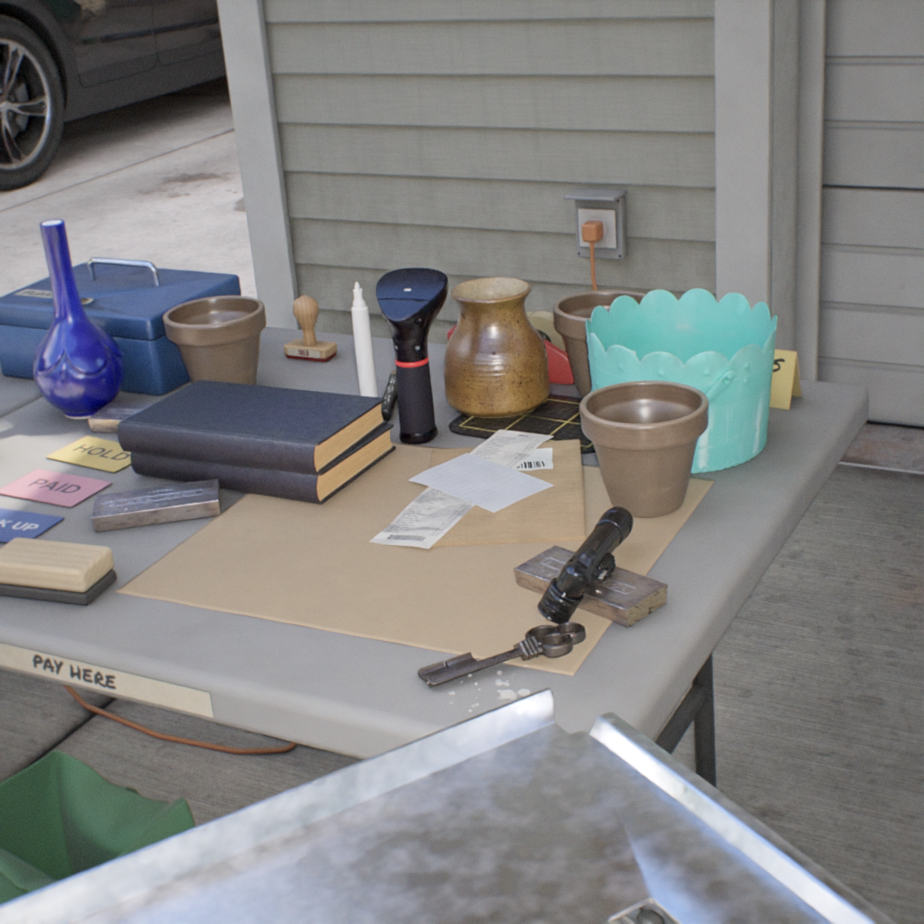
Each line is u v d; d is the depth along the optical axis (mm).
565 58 3099
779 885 612
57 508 1433
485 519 1327
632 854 637
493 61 3177
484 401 1542
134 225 5653
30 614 1237
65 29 6543
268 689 1103
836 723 2288
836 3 3024
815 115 3081
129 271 1853
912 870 1966
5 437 1620
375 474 1451
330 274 3606
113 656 1168
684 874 622
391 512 1366
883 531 2866
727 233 3049
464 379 1542
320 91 3415
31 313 1744
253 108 3475
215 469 1427
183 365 1727
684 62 2983
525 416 1554
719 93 2943
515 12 3108
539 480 1394
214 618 1207
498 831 658
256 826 659
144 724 2433
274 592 1239
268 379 1729
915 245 3140
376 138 3396
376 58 3307
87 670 1181
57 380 1610
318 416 1434
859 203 3161
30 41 6361
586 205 3167
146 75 7134
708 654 1164
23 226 5776
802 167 3136
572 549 1271
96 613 1230
